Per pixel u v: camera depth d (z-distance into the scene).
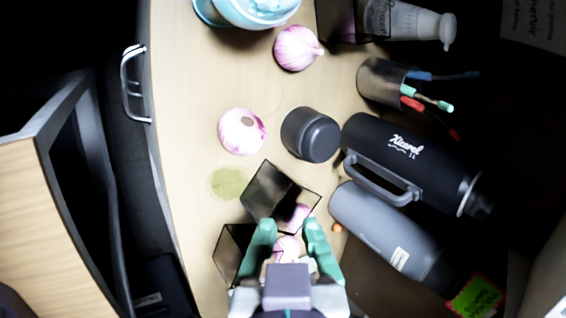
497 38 0.285
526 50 0.250
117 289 0.531
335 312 0.152
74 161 0.714
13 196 0.190
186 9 0.234
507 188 0.319
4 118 0.484
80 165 0.734
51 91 0.641
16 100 0.553
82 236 1.040
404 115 0.471
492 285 0.345
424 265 0.367
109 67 0.859
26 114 0.542
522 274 0.259
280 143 0.394
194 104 0.289
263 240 0.250
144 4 0.276
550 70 0.224
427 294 0.479
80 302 0.297
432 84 0.406
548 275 0.177
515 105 0.288
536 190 0.275
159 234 1.337
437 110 0.409
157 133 0.277
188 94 0.279
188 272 0.395
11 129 0.515
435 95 0.406
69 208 0.953
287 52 0.293
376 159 0.404
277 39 0.294
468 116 0.361
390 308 0.580
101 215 1.077
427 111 0.381
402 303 0.544
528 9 0.223
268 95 0.345
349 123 0.451
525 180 0.291
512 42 0.266
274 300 0.143
